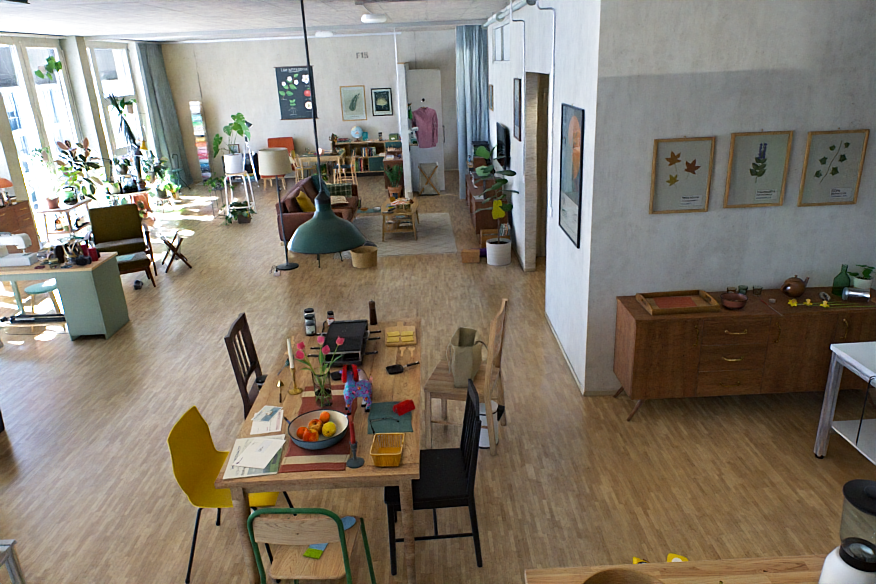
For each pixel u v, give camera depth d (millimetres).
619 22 3925
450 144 14606
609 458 4062
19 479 4103
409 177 11675
